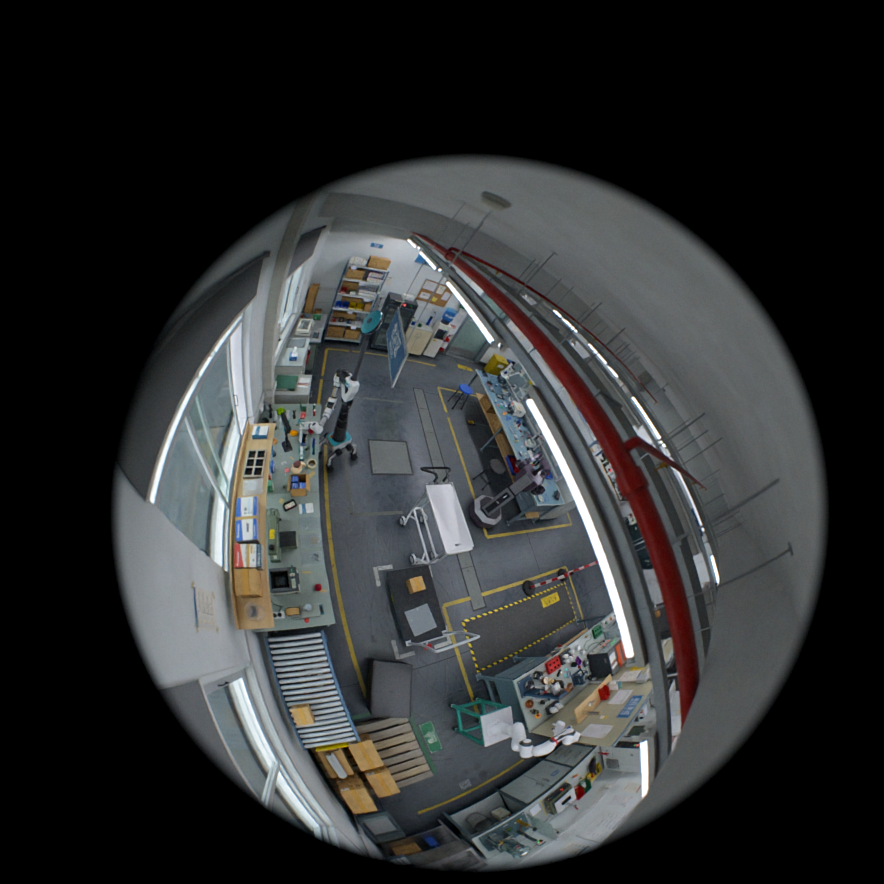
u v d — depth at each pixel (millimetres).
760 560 769
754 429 318
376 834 914
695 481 1816
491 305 4882
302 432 2214
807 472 117
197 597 649
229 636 915
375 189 553
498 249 2154
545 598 4066
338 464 3202
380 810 1334
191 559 659
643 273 288
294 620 1581
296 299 2393
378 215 1293
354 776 1386
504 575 3849
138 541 261
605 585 5155
